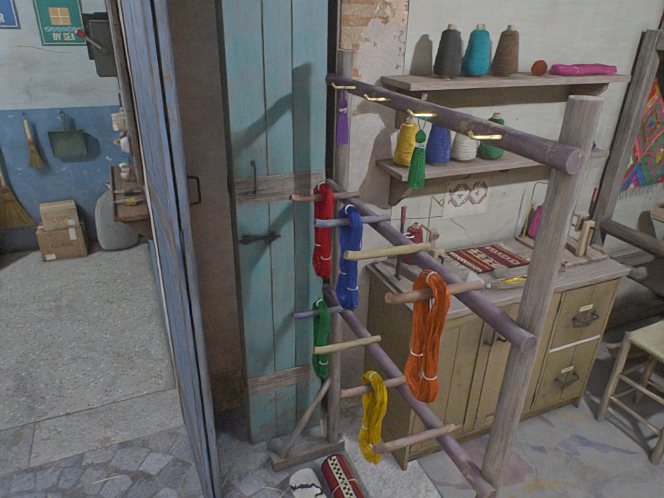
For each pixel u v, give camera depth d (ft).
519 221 7.482
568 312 6.641
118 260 11.926
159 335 9.283
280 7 4.649
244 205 5.363
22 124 11.085
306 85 5.064
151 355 8.751
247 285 5.810
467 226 7.097
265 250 5.703
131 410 7.566
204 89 5.528
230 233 6.399
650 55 6.745
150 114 3.989
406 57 5.601
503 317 2.956
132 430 7.214
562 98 6.783
